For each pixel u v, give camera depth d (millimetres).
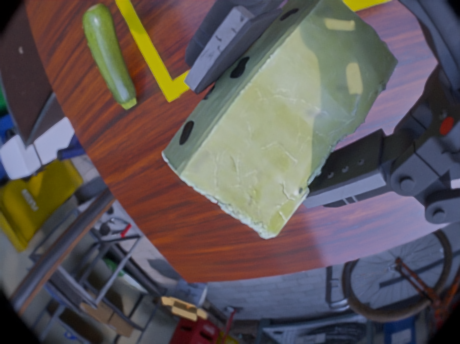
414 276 825
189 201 478
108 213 1645
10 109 751
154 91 382
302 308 1993
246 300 2116
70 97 438
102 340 1717
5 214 1051
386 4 224
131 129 432
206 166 75
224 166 76
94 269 2111
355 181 68
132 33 339
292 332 1919
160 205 508
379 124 312
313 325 1917
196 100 372
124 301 2245
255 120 76
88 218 1110
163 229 547
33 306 1253
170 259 606
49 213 1450
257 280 1892
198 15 305
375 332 1914
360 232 410
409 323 1427
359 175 66
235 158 77
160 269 2228
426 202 57
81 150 831
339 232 422
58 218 1959
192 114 89
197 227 509
